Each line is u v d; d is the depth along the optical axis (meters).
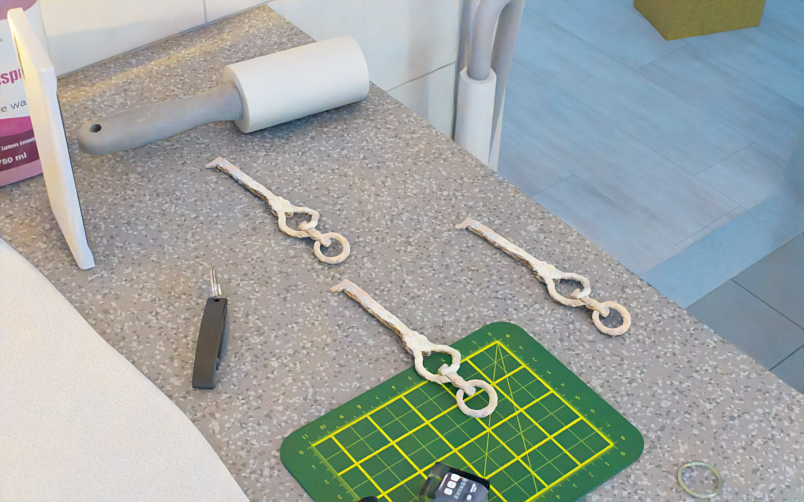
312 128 0.891
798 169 2.313
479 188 0.844
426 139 0.886
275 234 0.798
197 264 0.773
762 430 0.685
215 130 0.884
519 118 2.473
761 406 0.699
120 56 0.955
